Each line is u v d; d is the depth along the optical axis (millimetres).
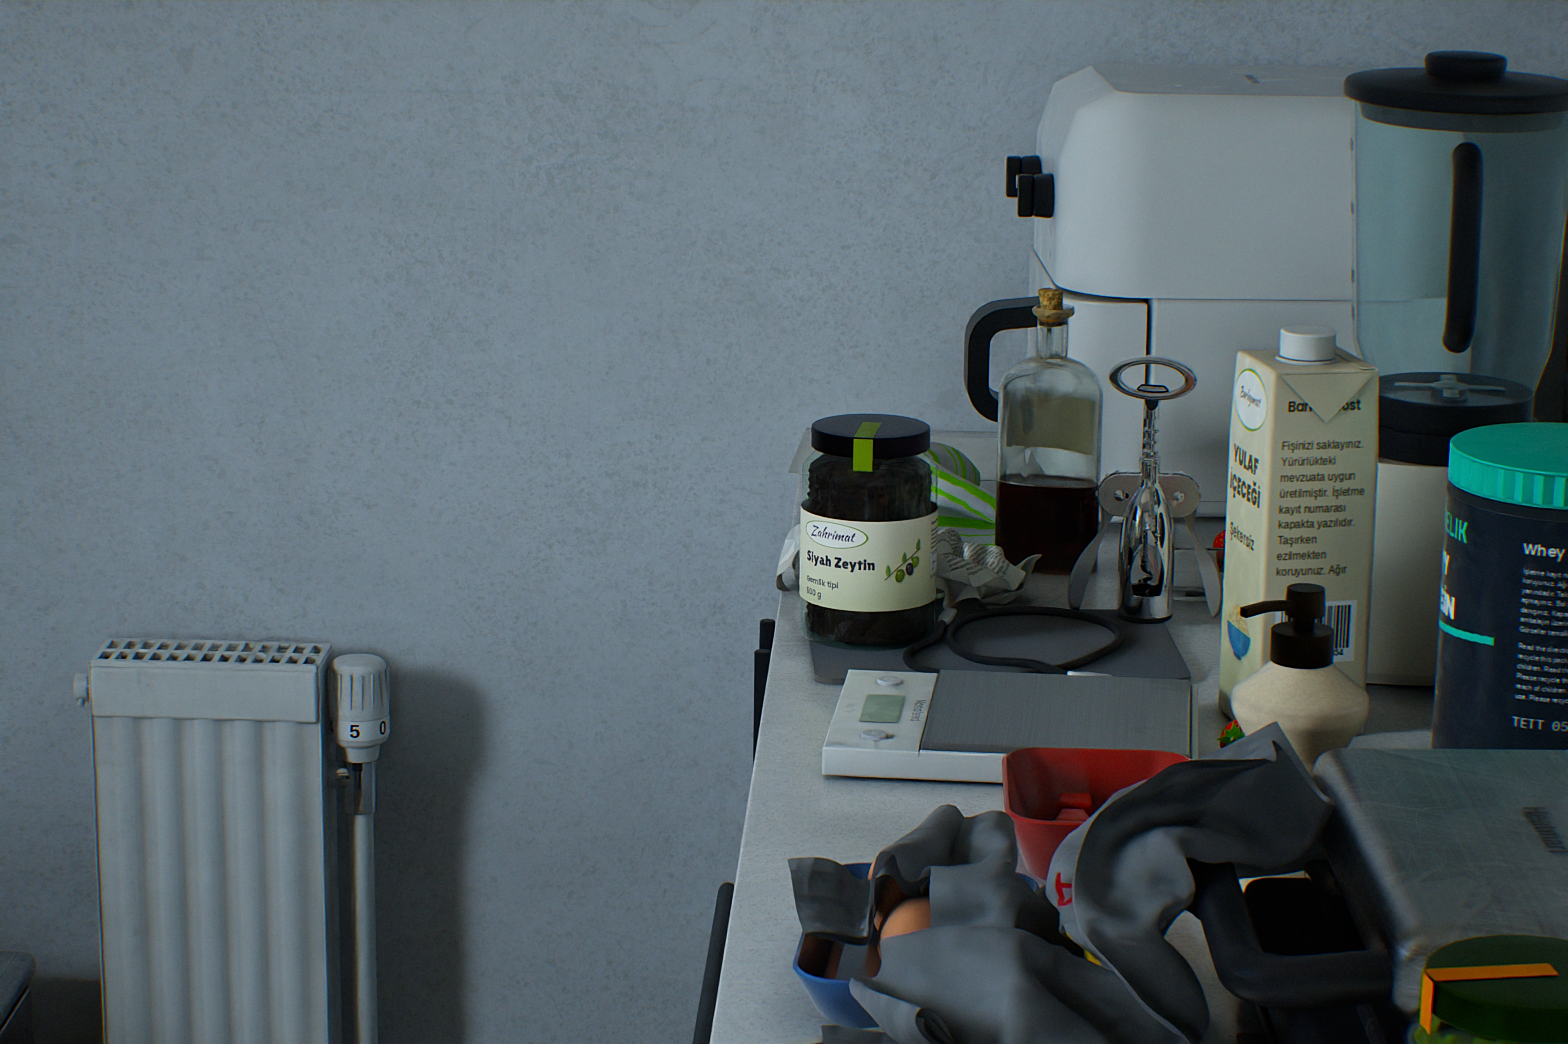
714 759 3019
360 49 2888
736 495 2963
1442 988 1312
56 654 3024
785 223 2907
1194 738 2060
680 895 3049
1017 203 2625
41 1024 3106
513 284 2929
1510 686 1989
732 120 2888
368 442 2967
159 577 3003
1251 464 2102
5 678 3031
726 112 2887
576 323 2935
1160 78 2650
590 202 2910
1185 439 2580
